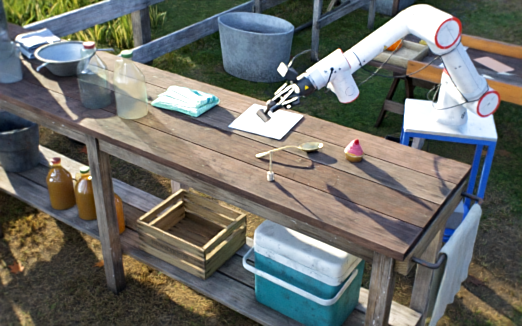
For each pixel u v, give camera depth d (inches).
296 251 87.93
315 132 92.40
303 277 89.20
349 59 91.46
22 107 100.52
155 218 116.16
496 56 161.05
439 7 256.45
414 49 162.61
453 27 87.71
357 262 90.10
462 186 83.14
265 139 90.38
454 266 76.41
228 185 80.44
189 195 112.76
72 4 242.64
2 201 134.93
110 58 115.79
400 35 92.63
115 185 125.44
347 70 86.75
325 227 73.88
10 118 131.63
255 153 87.03
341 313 91.87
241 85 186.78
